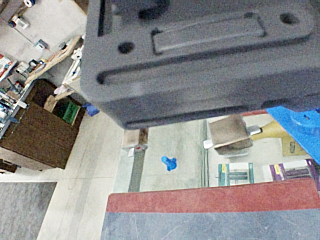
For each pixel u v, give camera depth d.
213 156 0.799
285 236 0.168
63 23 1.532
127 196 0.296
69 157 2.230
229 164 0.507
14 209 2.322
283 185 0.191
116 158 1.755
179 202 0.245
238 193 0.212
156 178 1.393
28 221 2.004
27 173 2.657
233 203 0.209
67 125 2.313
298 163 0.417
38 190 2.229
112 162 1.756
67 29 1.579
